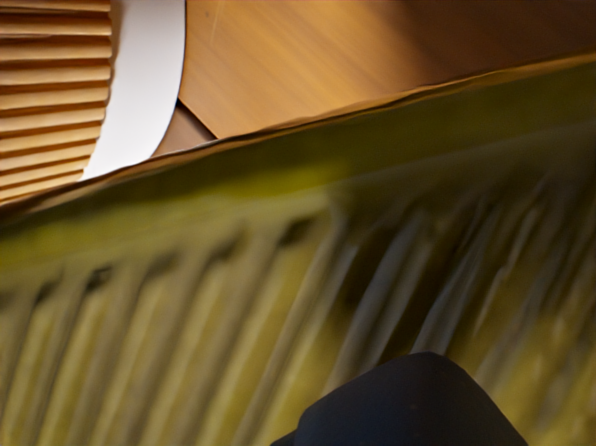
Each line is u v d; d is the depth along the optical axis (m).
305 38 0.227
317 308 0.087
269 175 0.090
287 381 0.088
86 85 0.240
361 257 0.086
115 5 0.241
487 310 0.084
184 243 0.092
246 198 0.090
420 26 0.206
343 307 0.087
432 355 0.071
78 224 0.097
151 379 0.094
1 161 0.234
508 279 0.084
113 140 0.253
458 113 0.086
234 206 0.090
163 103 0.256
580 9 0.183
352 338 0.087
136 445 0.094
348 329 0.087
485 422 0.069
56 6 0.231
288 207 0.089
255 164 0.091
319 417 0.069
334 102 0.224
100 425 0.096
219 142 0.095
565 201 0.084
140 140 0.259
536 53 0.190
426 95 0.089
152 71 0.250
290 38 0.230
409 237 0.086
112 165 0.261
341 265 0.087
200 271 0.092
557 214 0.084
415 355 0.071
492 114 0.085
